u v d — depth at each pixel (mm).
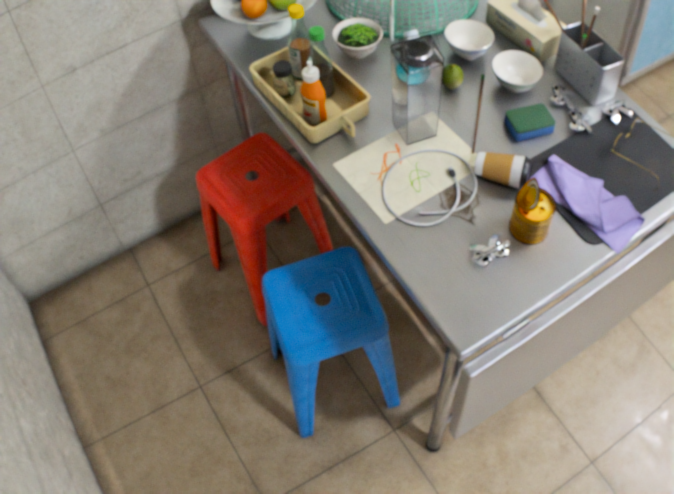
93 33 1557
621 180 1286
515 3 1529
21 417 1391
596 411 1779
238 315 2039
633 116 1383
